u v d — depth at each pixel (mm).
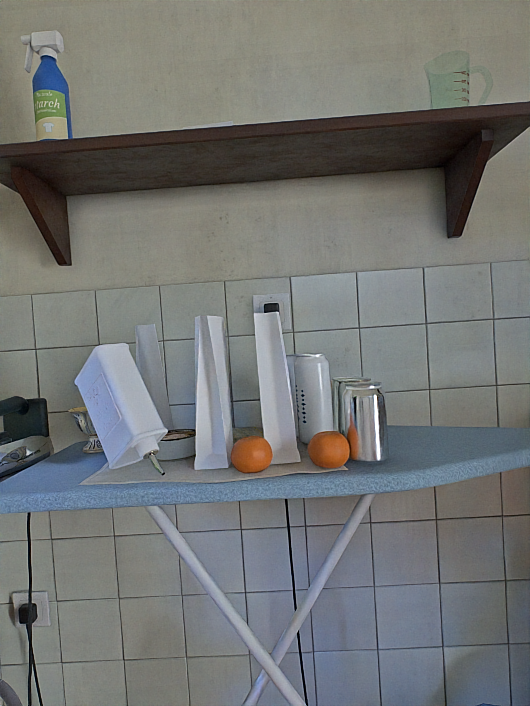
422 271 1025
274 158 895
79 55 1035
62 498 645
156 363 884
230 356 1045
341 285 1031
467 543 1045
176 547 785
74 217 1049
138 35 1029
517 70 1006
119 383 713
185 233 1043
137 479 680
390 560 1051
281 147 845
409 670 1060
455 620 1052
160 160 868
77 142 804
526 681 1053
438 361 1031
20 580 1081
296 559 1058
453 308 1025
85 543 1072
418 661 1059
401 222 1027
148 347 885
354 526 834
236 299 1039
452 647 1055
